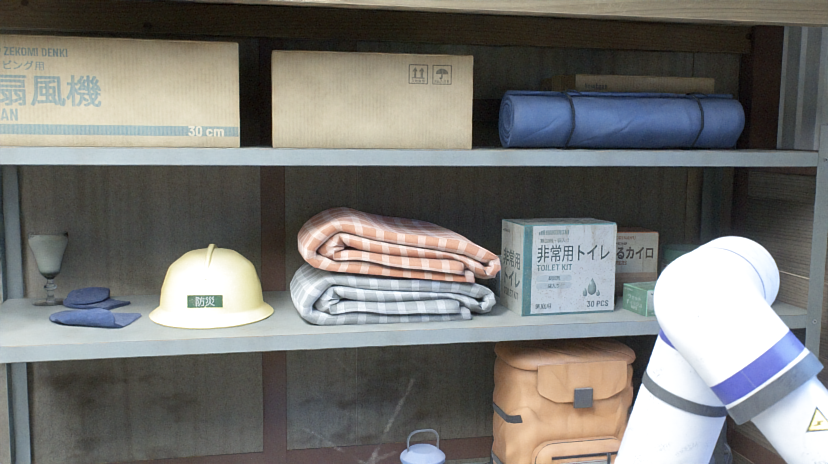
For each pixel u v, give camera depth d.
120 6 1.854
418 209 2.104
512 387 1.822
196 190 1.985
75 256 1.946
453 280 1.714
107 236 1.955
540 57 2.123
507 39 2.048
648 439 1.115
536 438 1.806
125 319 1.673
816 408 0.898
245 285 1.703
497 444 1.916
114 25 1.856
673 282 0.956
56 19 1.830
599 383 1.817
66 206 1.928
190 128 1.547
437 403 2.178
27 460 1.955
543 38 2.066
